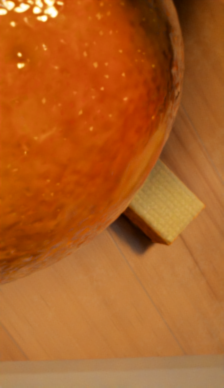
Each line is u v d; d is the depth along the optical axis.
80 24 0.147
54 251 0.168
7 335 0.271
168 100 0.166
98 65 0.149
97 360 0.084
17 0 0.142
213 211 0.306
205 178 0.302
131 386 0.076
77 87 0.147
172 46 0.165
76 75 0.147
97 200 0.162
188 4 0.286
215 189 0.305
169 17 0.166
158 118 0.164
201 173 0.300
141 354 0.300
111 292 0.289
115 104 0.153
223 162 0.305
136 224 0.286
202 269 0.308
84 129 0.150
